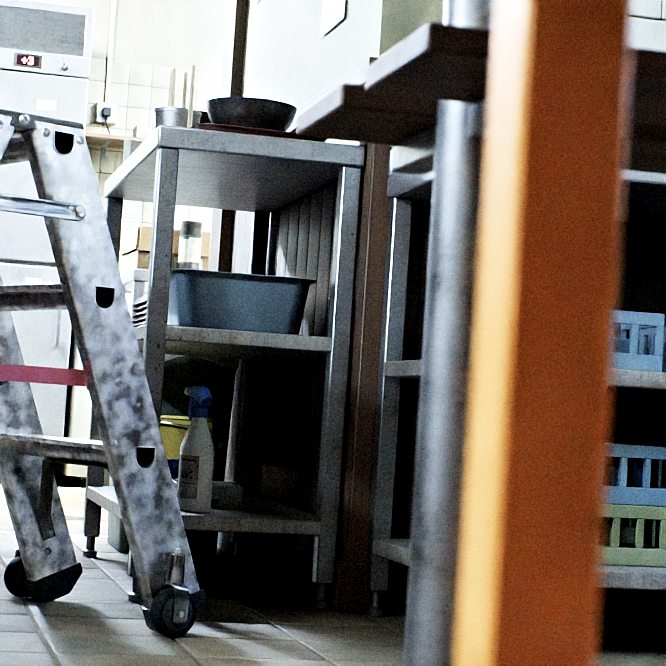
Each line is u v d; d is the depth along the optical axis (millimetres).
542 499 429
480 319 453
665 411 3256
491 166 453
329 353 3152
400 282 3086
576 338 432
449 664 1274
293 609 3093
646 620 3223
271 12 4176
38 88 6690
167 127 3071
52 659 2339
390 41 3139
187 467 3152
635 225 3252
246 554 3921
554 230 432
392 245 3085
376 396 3115
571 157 433
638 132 1392
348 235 3155
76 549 4019
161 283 3067
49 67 6703
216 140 3093
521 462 429
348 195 3157
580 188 434
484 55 1117
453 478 1279
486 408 441
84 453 2741
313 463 3398
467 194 1289
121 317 2602
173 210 3075
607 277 434
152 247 3068
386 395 3075
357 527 3100
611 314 434
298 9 3866
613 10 437
